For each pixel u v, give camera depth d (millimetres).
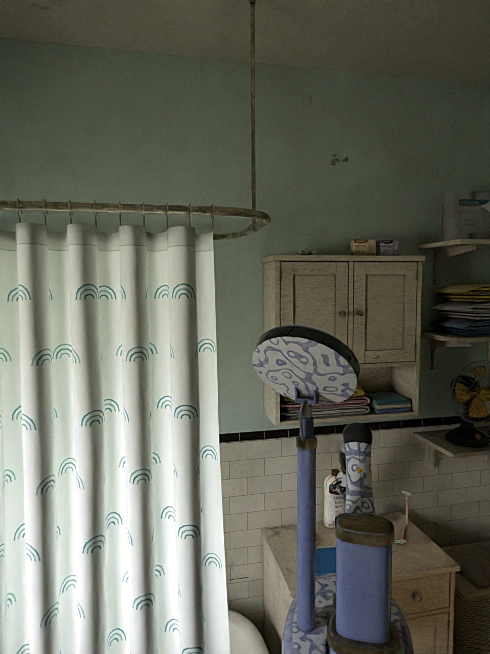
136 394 1033
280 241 1889
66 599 1099
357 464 1414
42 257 985
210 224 1823
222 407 1894
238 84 1802
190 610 1061
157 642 1136
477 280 2099
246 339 1892
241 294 1872
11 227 1672
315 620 1294
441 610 1687
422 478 2122
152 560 1056
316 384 1175
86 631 1003
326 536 1876
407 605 1656
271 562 1820
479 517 2206
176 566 1147
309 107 1869
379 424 2038
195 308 1064
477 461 2178
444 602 1689
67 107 1679
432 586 1672
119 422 1145
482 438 1902
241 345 1890
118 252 1114
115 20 1516
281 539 1857
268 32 1595
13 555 1068
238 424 1914
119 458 1145
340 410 1828
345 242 1949
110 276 1128
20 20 1511
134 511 1039
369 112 1925
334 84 1884
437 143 2002
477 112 2030
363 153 1934
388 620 1085
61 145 1686
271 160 1854
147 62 1725
